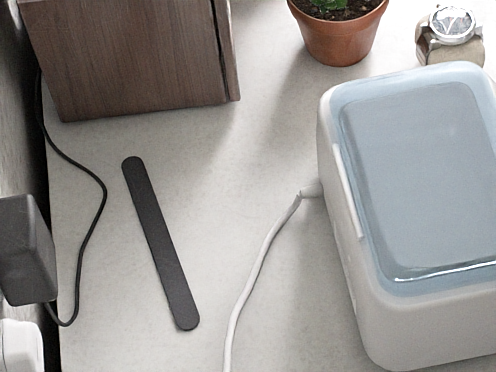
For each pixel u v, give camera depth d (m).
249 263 0.954
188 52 0.970
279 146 1.012
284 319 0.925
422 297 0.808
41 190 1.077
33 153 1.069
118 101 1.016
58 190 1.004
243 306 0.934
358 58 1.045
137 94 1.010
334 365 0.902
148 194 0.992
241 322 0.927
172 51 0.967
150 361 0.915
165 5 0.920
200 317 0.932
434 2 1.083
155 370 0.911
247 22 1.087
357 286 0.853
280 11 1.091
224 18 0.939
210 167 1.006
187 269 0.955
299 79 1.048
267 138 1.017
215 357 0.913
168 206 0.988
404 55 1.053
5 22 1.042
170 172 1.006
